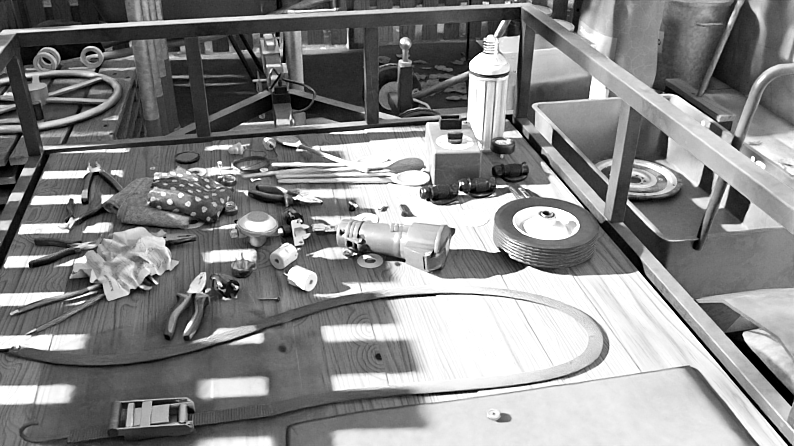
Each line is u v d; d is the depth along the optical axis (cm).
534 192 173.5
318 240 154.7
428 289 138.9
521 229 150.5
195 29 182.0
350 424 109.5
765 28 351.4
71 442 106.3
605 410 112.5
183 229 158.4
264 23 184.6
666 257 165.4
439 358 123.6
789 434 108.9
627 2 298.1
